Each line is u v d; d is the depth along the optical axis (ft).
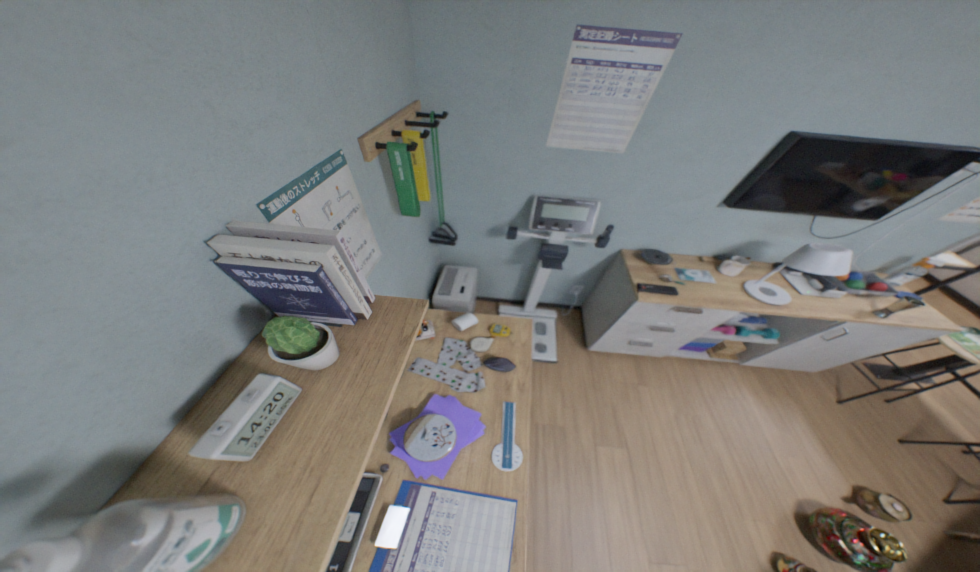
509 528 2.496
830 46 2.769
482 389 3.413
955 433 5.538
